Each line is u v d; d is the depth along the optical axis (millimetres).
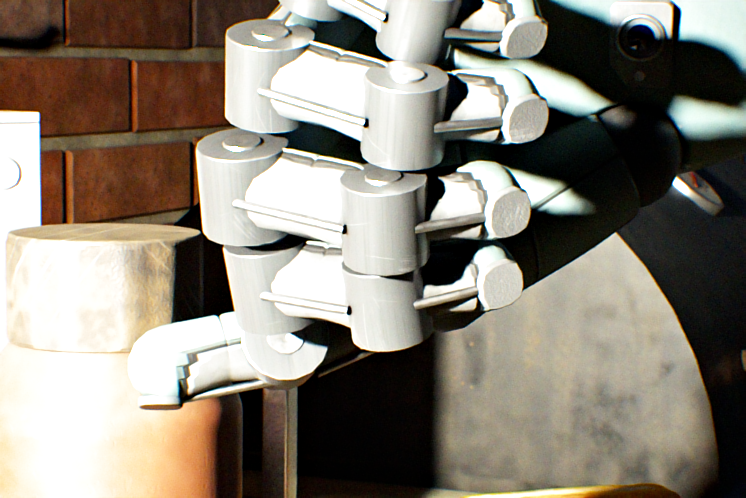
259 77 362
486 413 1240
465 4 360
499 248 372
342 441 1292
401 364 1259
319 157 365
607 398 1208
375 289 363
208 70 1717
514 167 422
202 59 1712
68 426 473
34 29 1430
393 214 350
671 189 1420
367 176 355
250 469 1314
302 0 367
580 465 1220
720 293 1323
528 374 1226
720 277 1347
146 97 1606
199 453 485
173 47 1650
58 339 482
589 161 422
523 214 360
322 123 361
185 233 502
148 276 483
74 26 1487
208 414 488
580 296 1208
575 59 424
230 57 364
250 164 365
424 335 370
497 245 373
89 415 474
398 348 368
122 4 1559
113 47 1552
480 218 357
